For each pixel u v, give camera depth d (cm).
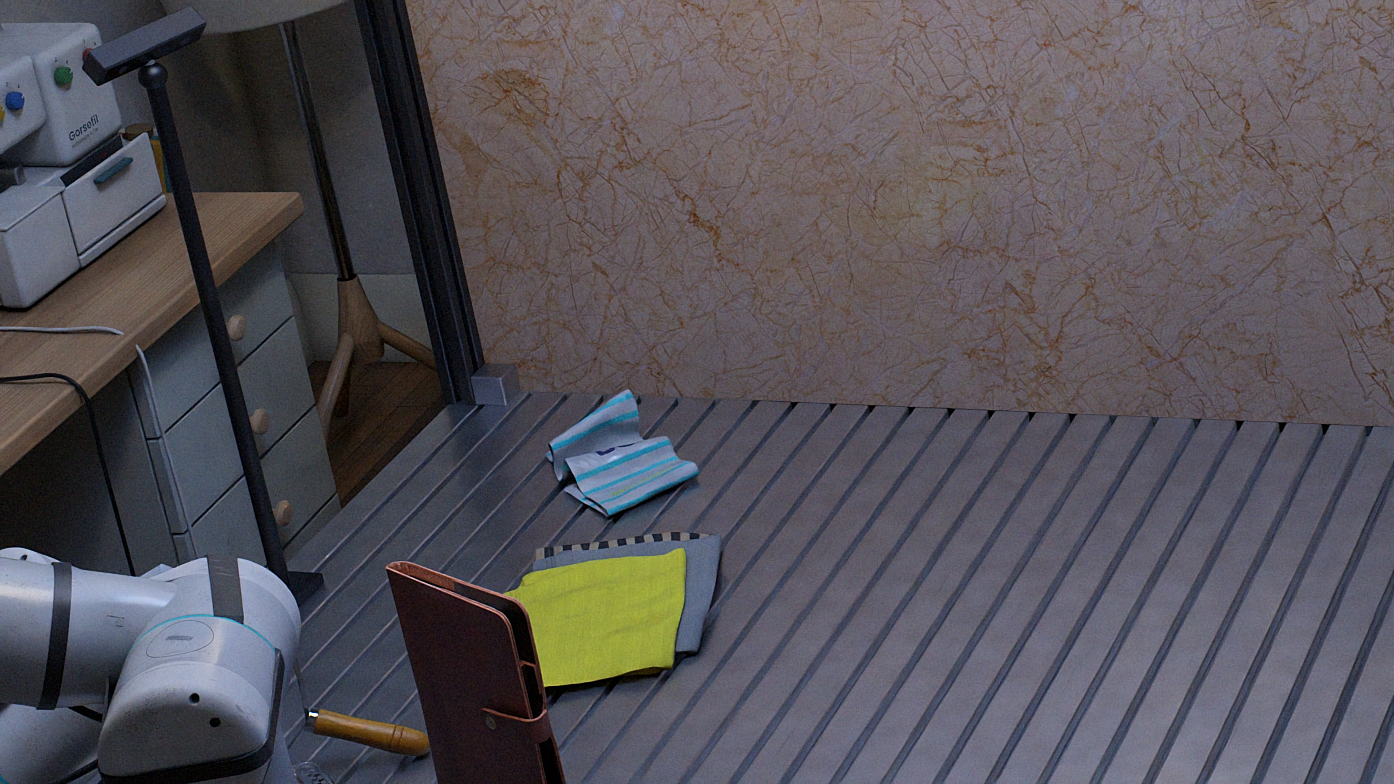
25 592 228.5
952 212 330.5
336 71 514.6
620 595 305.9
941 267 333.5
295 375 412.3
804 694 290.0
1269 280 321.9
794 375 344.7
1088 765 273.7
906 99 326.9
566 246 347.5
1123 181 322.7
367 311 486.7
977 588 304.0
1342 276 319.1
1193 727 277.2
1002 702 284.7
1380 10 306.6
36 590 228.9
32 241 380.7
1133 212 323.7
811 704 288.3
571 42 337.0
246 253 394.5
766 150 334.6
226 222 400.1
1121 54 317.1
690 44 332.4
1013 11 319.0
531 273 350.4
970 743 279.2
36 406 355.5
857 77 327.7
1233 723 279.1
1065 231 327.1
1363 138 312.4
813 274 338.9
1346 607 292.6
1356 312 320.2
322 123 519.3
